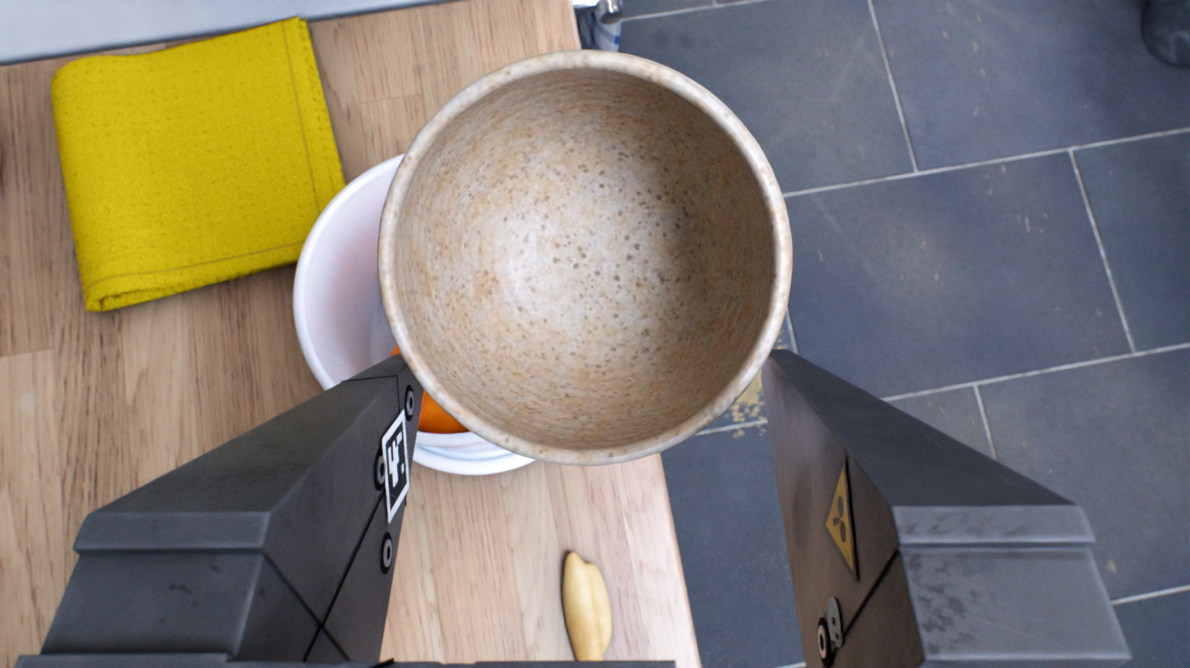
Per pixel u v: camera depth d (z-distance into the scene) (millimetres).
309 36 580
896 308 1498
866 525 122
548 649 501
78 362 529
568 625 497
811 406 154
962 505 111
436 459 512
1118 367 1488
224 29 585
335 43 580
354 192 415
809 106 1576
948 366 1479
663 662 97
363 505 154
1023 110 1587
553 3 591
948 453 129
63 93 540
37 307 535
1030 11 1632
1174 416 1472
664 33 1599
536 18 588
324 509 133
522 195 222
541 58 168
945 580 106
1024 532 108
